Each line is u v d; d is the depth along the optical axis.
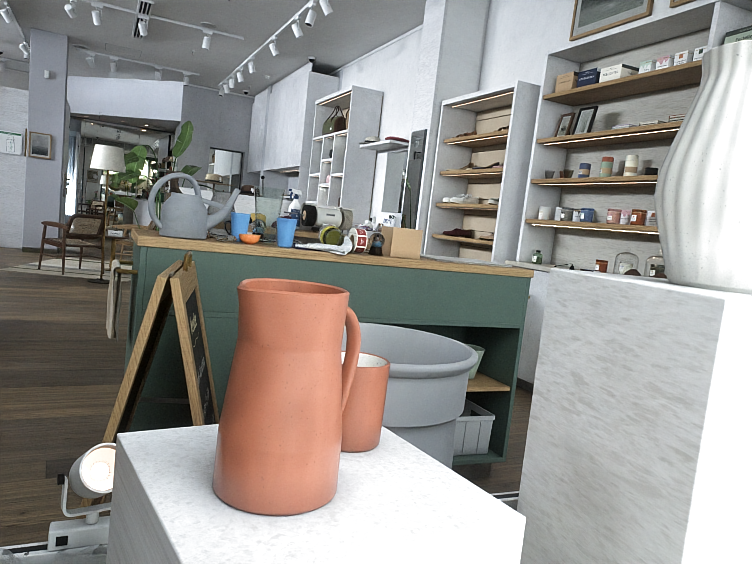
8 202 9.351
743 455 0.531
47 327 4.440
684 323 0.538
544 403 0.717
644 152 3.788
